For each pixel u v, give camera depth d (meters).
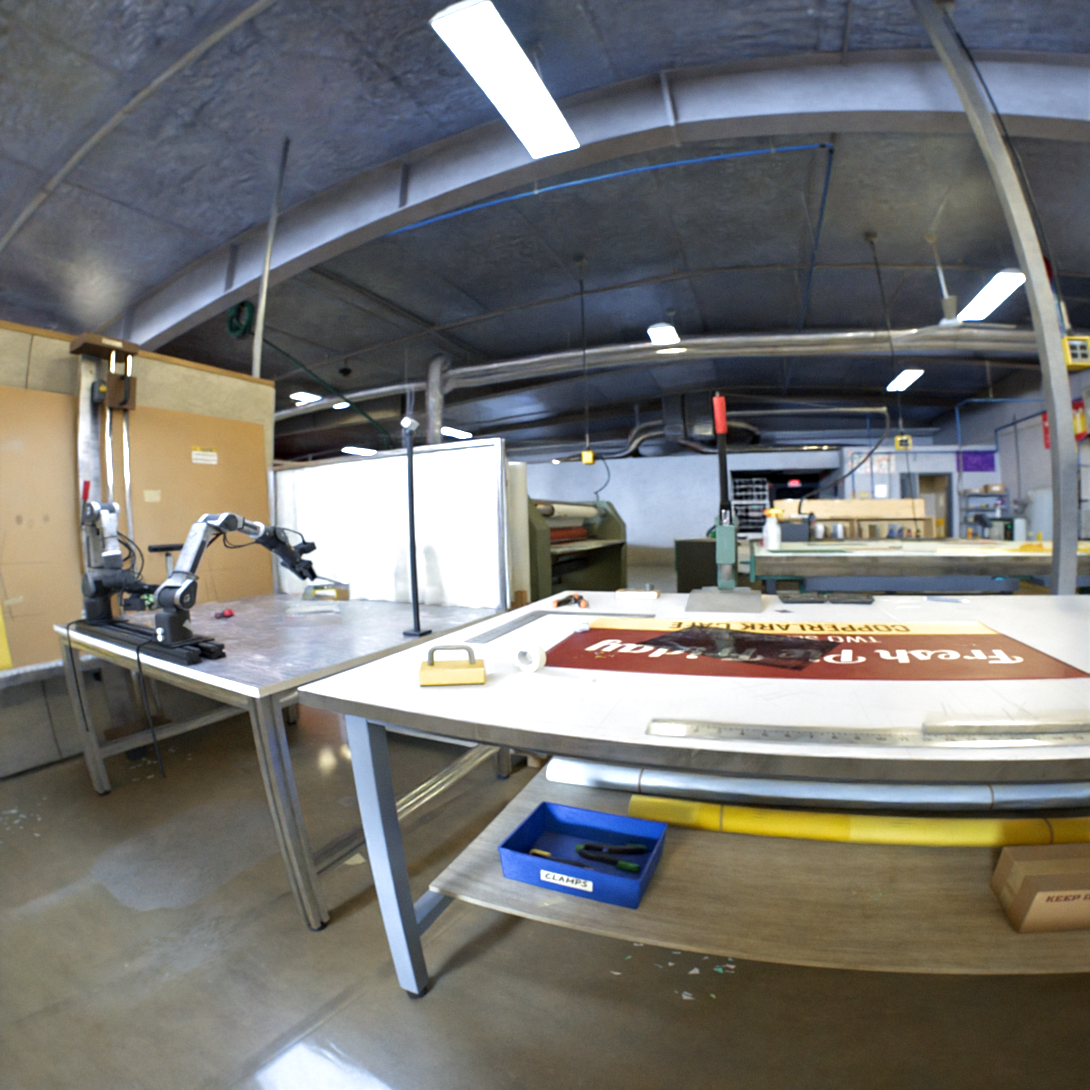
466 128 2.831
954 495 8.492
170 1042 0.590
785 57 2.038
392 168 3.180
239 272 3.863
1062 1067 0.408
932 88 1.830
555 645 1.018
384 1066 0.621
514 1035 0.712
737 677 0.756
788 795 1.176
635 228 4.331
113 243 3.382
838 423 12.648
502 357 8.021
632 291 5.783
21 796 1.379
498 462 1.840
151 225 3.288
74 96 1.783
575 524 4.188
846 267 4.700
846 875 0.870
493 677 0.808
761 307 6.135
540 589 2.878
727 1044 0.654
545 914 0.846
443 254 4.635
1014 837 0.815
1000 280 3.607
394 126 2.727
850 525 7.800
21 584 1.537
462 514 1.956
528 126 2.323
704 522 10.995
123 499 1.965
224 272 3.949
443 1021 0.744
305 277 4.725
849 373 8.614
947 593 4.541
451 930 1.034
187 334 5.563
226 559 2.464
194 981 0.764
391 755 2.088
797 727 0.538
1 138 1.868
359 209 3.325
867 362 7.842
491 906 0.881
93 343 1.701
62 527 1.706
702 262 5.030
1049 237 3.223
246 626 1.554
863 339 5.233
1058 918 0.558
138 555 2.019
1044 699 0.517
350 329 6.268
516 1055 0.662
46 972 0.675
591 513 4.149
